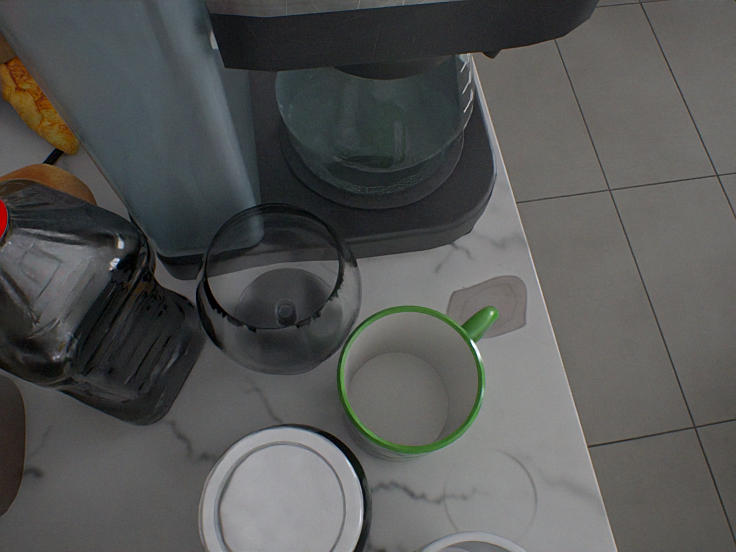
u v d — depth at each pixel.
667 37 1.757
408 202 0.427
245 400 0.413
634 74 1.700
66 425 0.403
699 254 1.495
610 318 1.422
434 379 0.417
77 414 0.406
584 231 1.506
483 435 0.411
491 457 0.406
